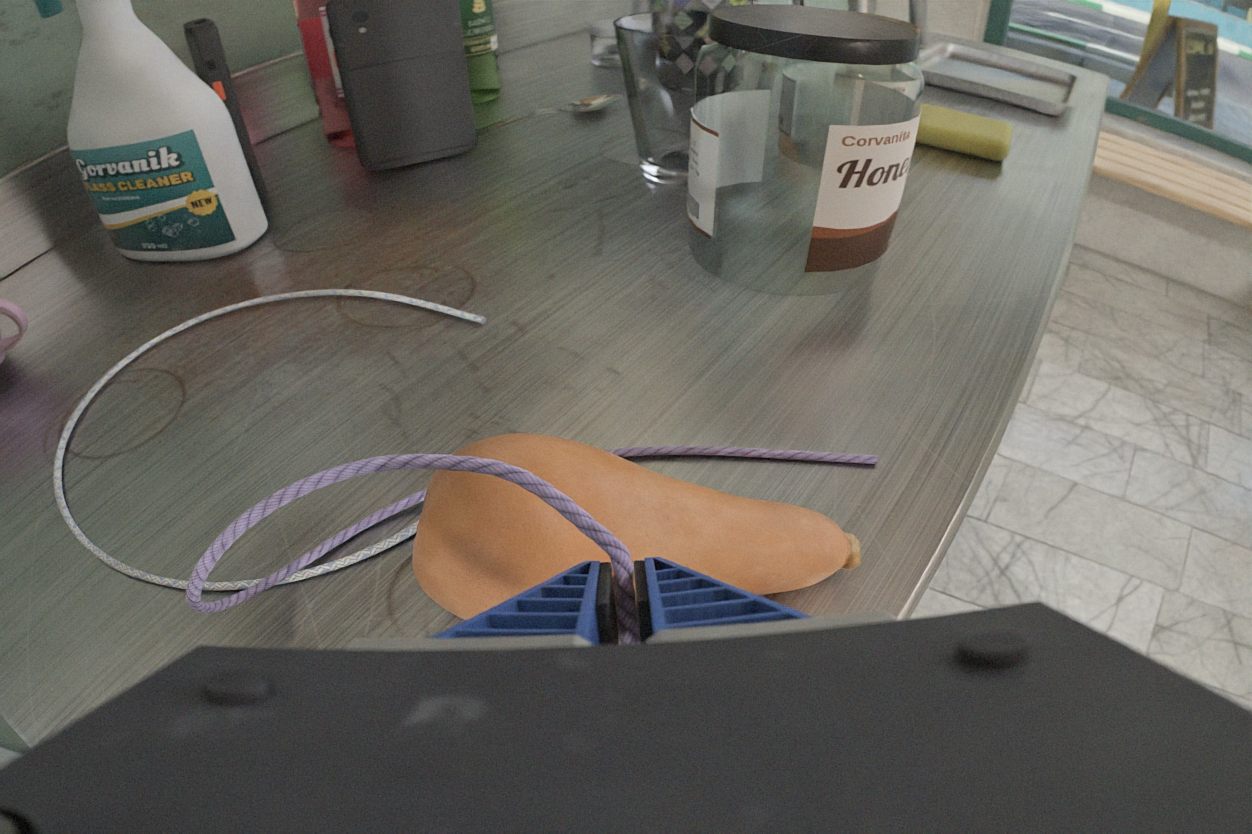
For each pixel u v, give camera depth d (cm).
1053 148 51.0
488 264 36.8
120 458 27.6
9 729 54.0
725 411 29.0
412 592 23.3
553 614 10.9
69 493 26.1
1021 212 41.8
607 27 58.9
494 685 6.0
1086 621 99.2
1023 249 38.4
